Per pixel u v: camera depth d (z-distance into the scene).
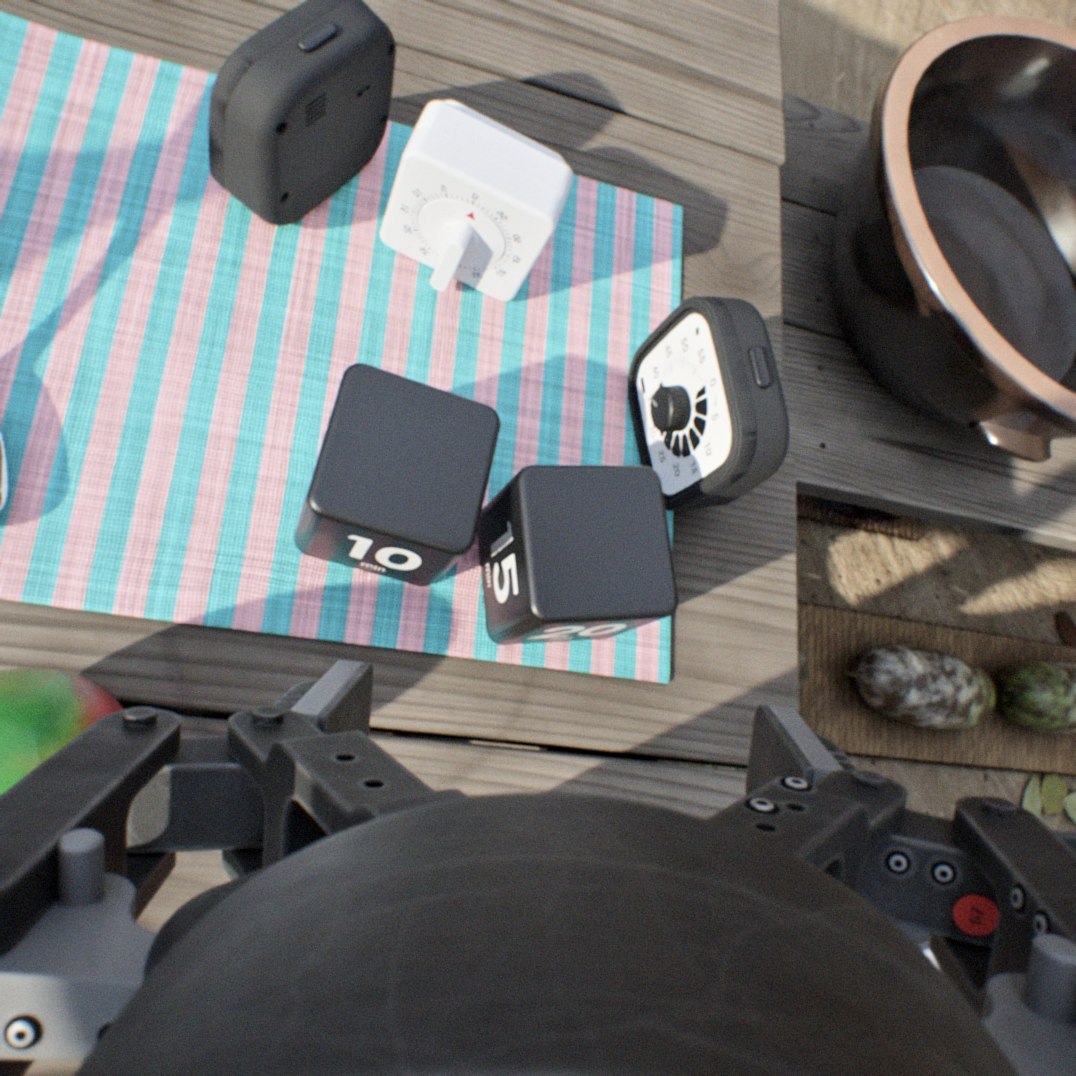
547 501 0.347
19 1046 0.087
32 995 0.086
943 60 0.775
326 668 0.371
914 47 0.743
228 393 0.385
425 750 0.375
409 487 0.331
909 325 0.740
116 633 0.349
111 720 0.135
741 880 0.054
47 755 0.259
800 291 0.868
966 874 0.128
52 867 0.097
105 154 0.395
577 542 0.347
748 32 0.550
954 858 0.129
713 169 0.510
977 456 0.887
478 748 0.383
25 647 0.338
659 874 0.052
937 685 1.075
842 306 0.838
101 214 0.387
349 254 0.420
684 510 0.446
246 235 0.406
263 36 0.337
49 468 0.354
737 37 0.546
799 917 0.052
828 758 0.151
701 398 0.389
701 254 0.491
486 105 0.471
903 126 0.710
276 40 0.339
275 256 0.408
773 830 0.108
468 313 0.433
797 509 1.195
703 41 0.535
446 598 0.392
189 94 0.416
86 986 0.086
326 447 0.325
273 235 0.411
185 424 0.376
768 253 0.506
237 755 0.135
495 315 0.437
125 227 0.389
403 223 0.406
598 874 0.051
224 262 0.400
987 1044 0.052
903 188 0.690
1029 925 0.106
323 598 0.375
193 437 0.376
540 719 0.395
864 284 0.771
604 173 0.484
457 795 0.102
